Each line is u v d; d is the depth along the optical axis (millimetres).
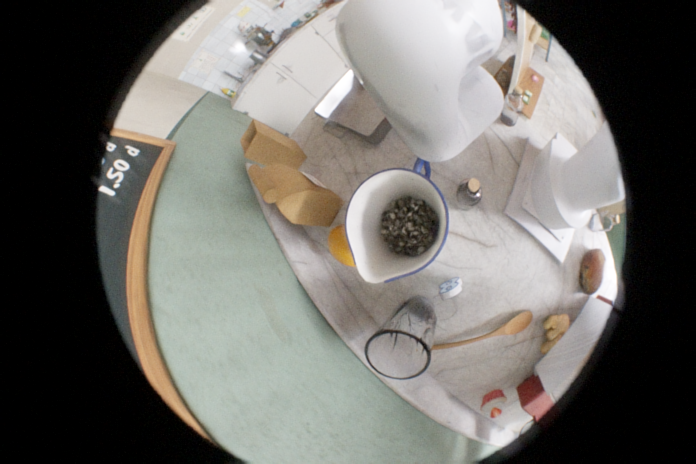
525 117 630
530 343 145
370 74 64
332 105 403
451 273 259
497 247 224
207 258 171
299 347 178
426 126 88
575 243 124
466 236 253
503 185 223
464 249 252
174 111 259
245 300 178
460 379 204
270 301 209
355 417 113
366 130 358
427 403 161
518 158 206
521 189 195
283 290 244
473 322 224
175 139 224
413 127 97
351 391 154
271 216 351
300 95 1285
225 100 1009
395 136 328
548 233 162
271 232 335
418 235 251
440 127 87
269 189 217
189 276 128
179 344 59
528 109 580
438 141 103
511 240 211
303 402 106
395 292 302
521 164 195
